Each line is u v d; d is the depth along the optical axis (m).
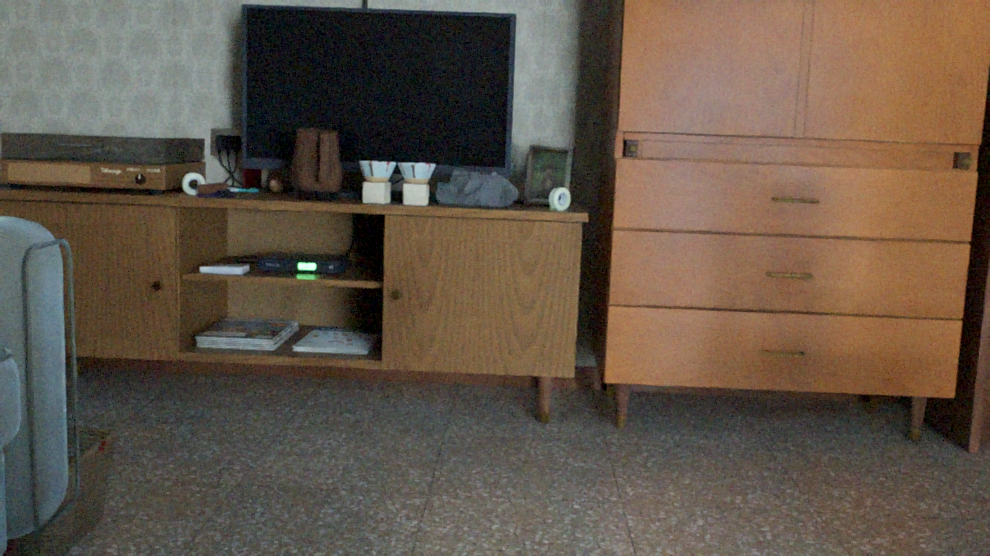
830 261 2.427
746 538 1.882
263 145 2.667
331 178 2.492
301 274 2.593
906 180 2.394
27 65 2.865
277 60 2.635
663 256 2.437
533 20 2.806
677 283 2.445
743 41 2.360
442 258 2.451
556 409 2.719
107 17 2.840
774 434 2.562
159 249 2.471
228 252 2.906
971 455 2.447
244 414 2.563
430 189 2.881
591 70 2.821
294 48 2.629
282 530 1.838
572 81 2.827
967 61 2.352
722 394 2.932
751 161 2.422
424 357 2.490
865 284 2.432
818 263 2.428
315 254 2.712
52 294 1.423
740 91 2.377
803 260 2.428
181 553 1.724
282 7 2.616
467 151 2.654
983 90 2.360
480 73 2.624
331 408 2.647
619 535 1.874
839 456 2.401
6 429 1.290
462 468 2.214
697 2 2.351
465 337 2.477
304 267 2.604
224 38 2.838
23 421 1.387
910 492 2.168
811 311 2.446
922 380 2.461
